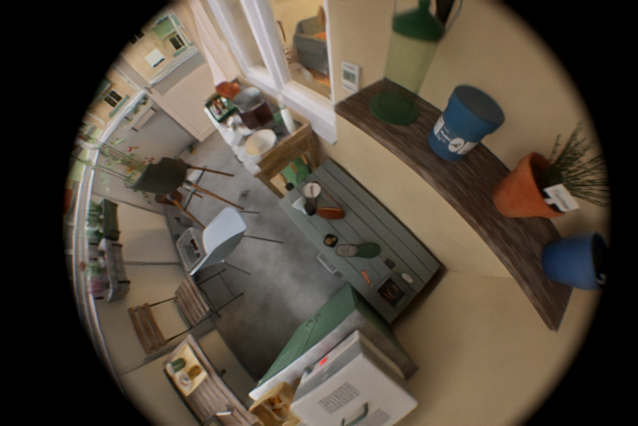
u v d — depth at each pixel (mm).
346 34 293
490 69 160
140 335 578
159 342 696
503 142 231
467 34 143
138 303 735
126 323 566
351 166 938
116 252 672
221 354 1075
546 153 168
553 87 101
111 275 559
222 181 1721
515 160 230
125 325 552
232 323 1303
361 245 826
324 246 908
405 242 889
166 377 563
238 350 1229
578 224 162
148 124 1267
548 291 181
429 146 270
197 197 1693
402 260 868
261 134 795
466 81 208
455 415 228
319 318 889
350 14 238
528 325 260
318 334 617
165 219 1592
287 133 842
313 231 933
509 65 133
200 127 1770
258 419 357
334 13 254
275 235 1513
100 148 896
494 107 163
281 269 1427
